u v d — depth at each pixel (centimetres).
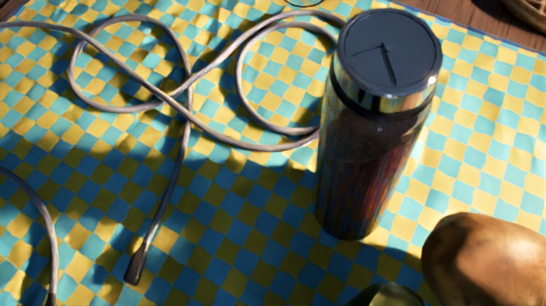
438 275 27.0
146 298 33.2
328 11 46.5
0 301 33.6
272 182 37.3
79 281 34.1
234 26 46.2
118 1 48.8
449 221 28.0
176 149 39.3
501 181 36.2
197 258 34.4
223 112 41.0
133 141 40.0
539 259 26.0
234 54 44.3
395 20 21.9
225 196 36.9
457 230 27.1
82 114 41.7
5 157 39.9
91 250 35.2
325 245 34.4
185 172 38.2
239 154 38.8
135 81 43.2
